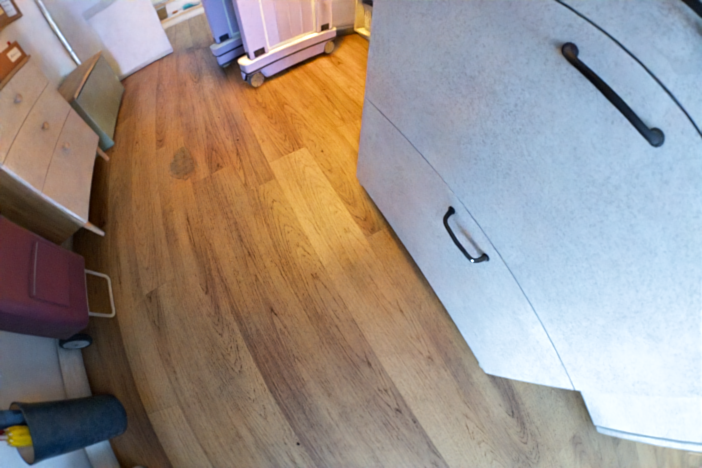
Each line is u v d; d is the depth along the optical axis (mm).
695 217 80
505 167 319
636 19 65
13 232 314
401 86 439
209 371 680
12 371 244
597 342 236
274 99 1226
